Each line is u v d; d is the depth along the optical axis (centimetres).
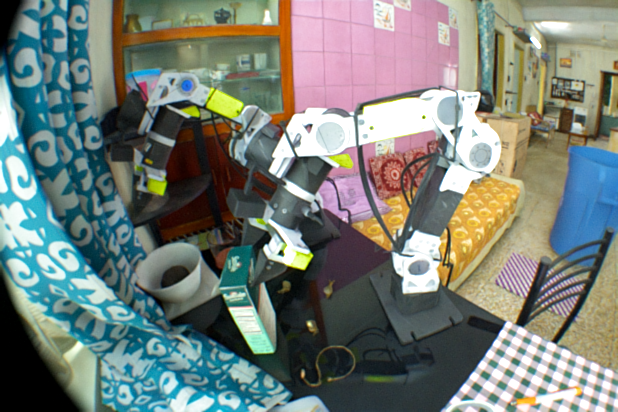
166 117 32.7
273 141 31.7
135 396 15.5
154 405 14.9
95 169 25.9
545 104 617.6
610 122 555.1
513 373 23.7
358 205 149.7
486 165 29.1
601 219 105.4
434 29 183.5
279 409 20.8
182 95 33.8
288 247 27.8
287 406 21.4
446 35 196.5
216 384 22.4
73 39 17.5
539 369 22.7
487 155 28.7
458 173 30.9
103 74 52.5
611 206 99.8
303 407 21.4
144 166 31.7
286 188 31.6
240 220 116.4
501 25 288.7
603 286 95.4
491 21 230.6
